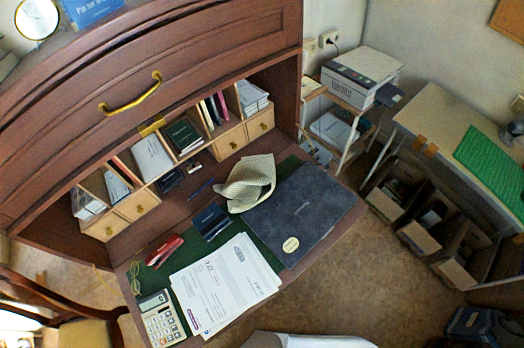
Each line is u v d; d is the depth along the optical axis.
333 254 1.305
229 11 0.358
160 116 0.419
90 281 1.360
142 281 0.636
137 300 0.600
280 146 0.877
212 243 0.689
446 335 0.845
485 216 1.101
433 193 1.194
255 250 0.659
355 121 1.034
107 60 0.288
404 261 1.190
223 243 0.684
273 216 0.678
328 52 1.193
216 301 0.580
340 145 1.334
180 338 0.515
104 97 0.331
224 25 0.373
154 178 0.691
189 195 0.803
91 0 0.246
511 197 0.574
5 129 0.228
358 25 1.172
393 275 1.157
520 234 0.511
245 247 0.664
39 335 1.064
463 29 0.704
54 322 0.762
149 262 0.617
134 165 0.714
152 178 0.669
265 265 0.627
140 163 0.716
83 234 0.623
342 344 0.678
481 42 0.661
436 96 0.956
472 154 0.721
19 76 0.203
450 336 0.809
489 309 0.675
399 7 0.926
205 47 0.393
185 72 0.397
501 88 0.687
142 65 0.332
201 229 0.648
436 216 1.145
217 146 0.794
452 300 0.970
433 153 0.786
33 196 0.327
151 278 0.640
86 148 0.360
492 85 0.726
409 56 1.082
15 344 0.817
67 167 0.352
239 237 0.687
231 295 0.585
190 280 0.622
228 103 0.798
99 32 0.238
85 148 0.358
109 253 0.703
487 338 0.575
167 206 0.788
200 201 0.783
